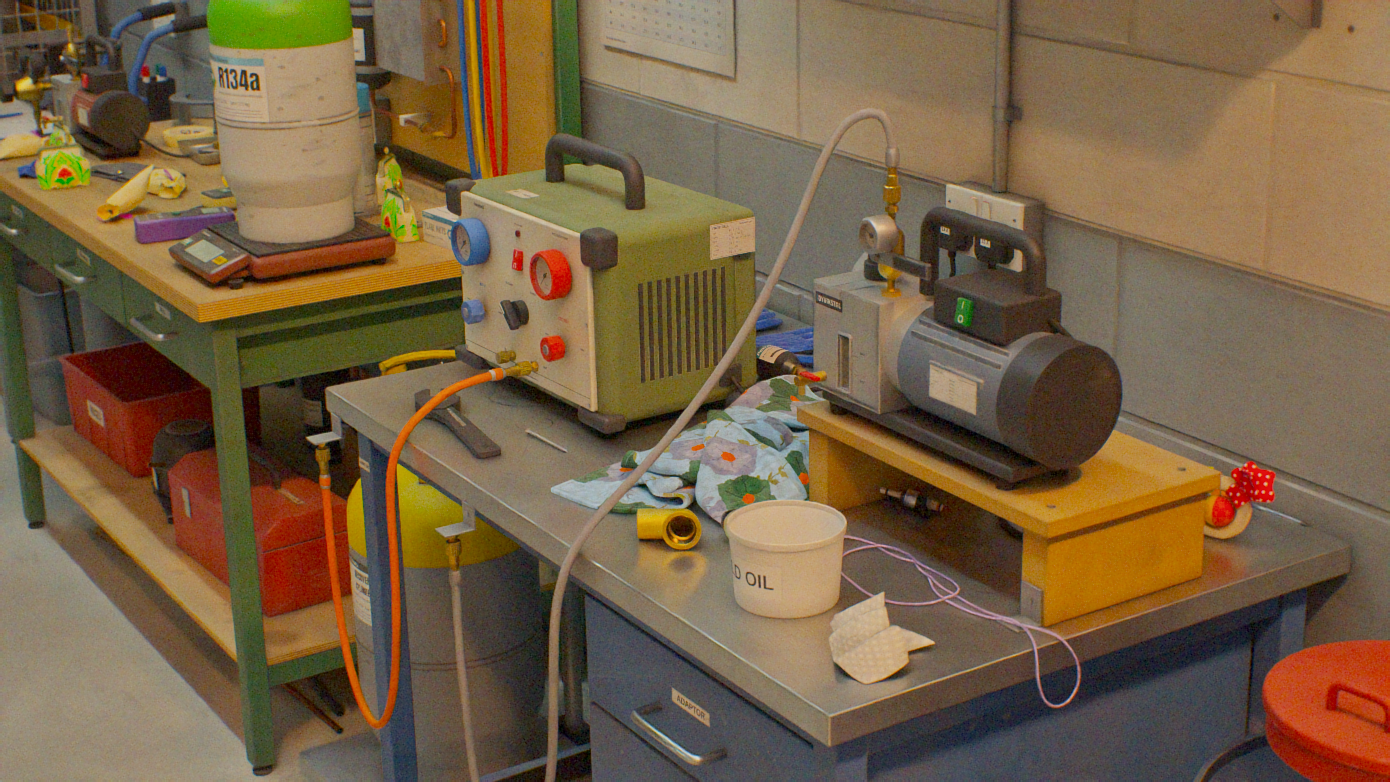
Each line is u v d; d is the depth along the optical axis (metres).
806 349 2.981
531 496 2.494
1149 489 2.151
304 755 3.537
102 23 5.853
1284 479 2.400
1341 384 2.298
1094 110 2.546
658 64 3.380
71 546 4.615
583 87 3.603
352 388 2.891
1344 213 2.250
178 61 5.360
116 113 4.265
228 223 3.569
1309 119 2.266
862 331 2.290
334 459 4.444
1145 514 2.162
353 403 2.830
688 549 2.333
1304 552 2.292
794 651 2.084
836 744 1.971
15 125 5.184
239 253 3.388
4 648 4.129
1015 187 2.696
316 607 3.764
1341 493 2.330
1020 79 2.649
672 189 2.830
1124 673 2.269
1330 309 2.291
